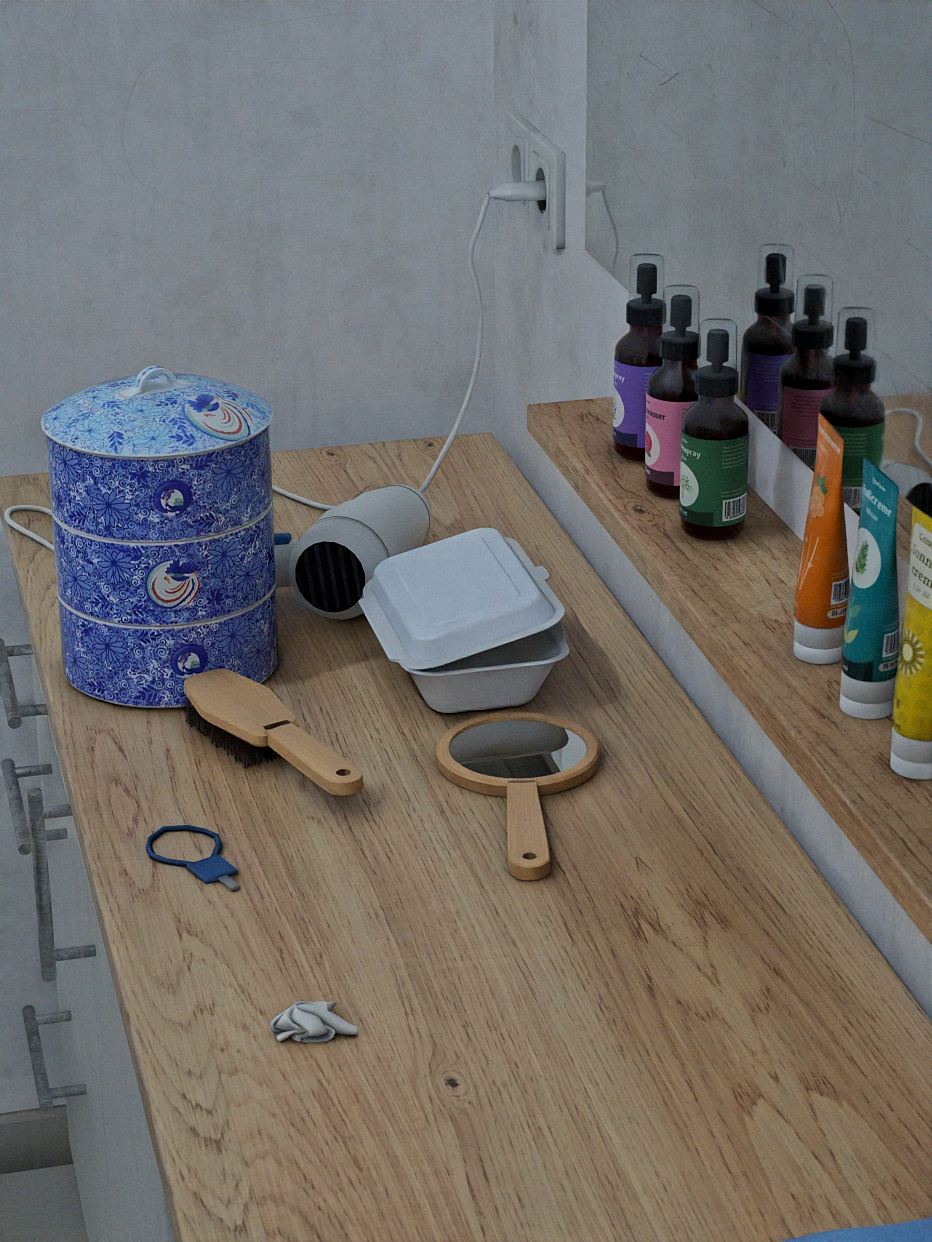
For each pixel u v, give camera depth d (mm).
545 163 2384
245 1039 1670
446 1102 1605
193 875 1858
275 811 1942
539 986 1723
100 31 2473
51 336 2572
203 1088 1621
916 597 1513
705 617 1751
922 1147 1560
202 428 2029
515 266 2570
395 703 2103
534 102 2442
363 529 2212
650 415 1923
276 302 2611
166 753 2027
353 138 2567
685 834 1905
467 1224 1497
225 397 2073
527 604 2046
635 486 1966
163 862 1872
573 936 1779
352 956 1758
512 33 2492
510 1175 1538
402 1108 1600
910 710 1526
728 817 1927
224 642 2086
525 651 2140
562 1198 1518
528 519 2450
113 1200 2284
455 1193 1523
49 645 2207
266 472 2083
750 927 1787
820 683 1659
